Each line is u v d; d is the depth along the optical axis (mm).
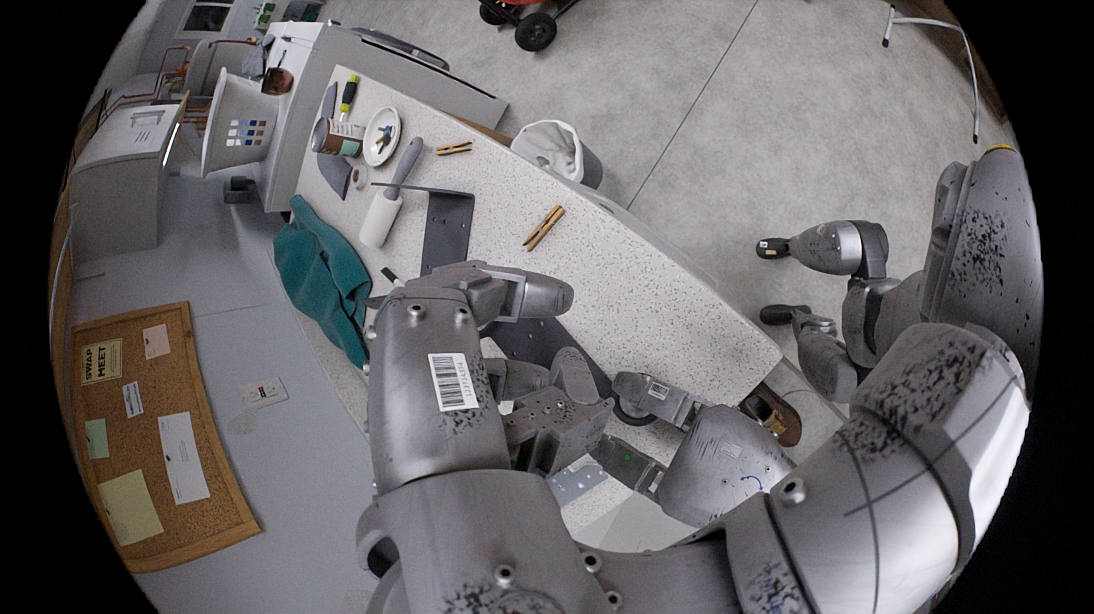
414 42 1716
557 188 408
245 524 310
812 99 806
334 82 669
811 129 838
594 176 1193
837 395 410
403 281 582
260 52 922
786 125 886
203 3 1178
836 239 397
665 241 982
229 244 765
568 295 184
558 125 1030
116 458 151
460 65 1548
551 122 1027
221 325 572
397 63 880
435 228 517
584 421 118
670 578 51
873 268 345
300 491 443
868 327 324
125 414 228
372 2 1960
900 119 608
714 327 338
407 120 532
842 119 760
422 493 59
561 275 422
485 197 464
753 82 909
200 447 345
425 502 57
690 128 1072
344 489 504
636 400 256
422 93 1048
